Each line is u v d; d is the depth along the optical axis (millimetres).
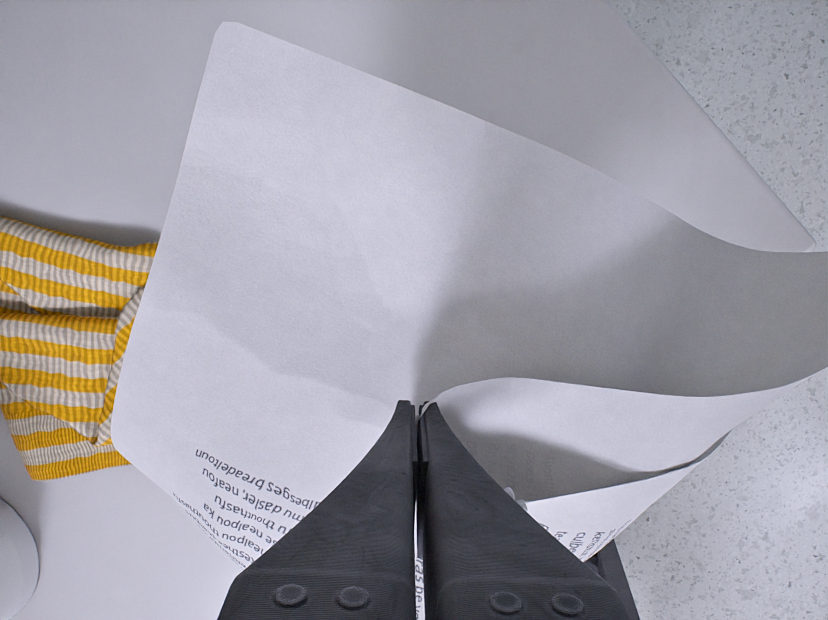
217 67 188
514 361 192
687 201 407
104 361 449
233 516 208
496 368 193
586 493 175
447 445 154
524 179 190
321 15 418
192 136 193
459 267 191
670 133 403
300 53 187
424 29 412
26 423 455
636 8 1230
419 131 189
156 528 478
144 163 444
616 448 178
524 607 96
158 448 212
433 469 142
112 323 444
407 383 197
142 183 446
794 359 196
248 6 422
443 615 97
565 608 96
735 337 212
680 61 1234
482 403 185
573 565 107
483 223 190
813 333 197
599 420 175
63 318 448
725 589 1353
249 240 199
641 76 401
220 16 425
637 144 406
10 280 449
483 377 193
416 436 176
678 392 210
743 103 1230
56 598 495
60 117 446
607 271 195
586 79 405
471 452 194
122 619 491
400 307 195
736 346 211
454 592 100
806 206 1241
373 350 198
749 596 1349
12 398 457
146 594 486
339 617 92
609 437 177
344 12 416
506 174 190
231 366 203
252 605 94
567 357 191
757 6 1206
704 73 1231
